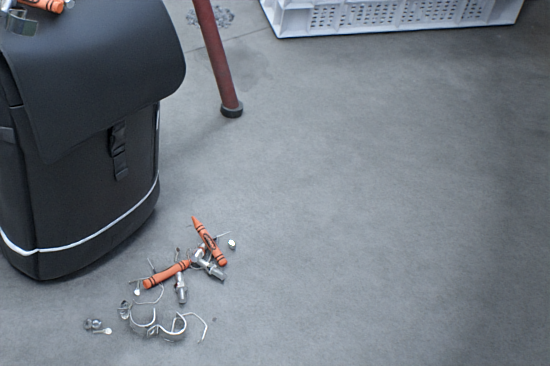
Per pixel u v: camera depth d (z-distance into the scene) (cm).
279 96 147.4
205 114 143.1
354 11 174.3
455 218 119.4
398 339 101.2
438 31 166.3
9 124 87.1
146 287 108.2
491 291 107.5
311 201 123.2
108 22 90.1
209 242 111.7
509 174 127.6
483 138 135.6
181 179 128.2
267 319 104.3
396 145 134.5
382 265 111.8
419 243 115.3
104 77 89.3
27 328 103.9
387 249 114.4
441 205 121.9
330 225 118.7
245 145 135.3
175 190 126.0
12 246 104.4
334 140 136.0
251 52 160.8
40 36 84.0
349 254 113.7
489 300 106.2
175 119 142.0
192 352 100.2
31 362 99.4
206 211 121.8
